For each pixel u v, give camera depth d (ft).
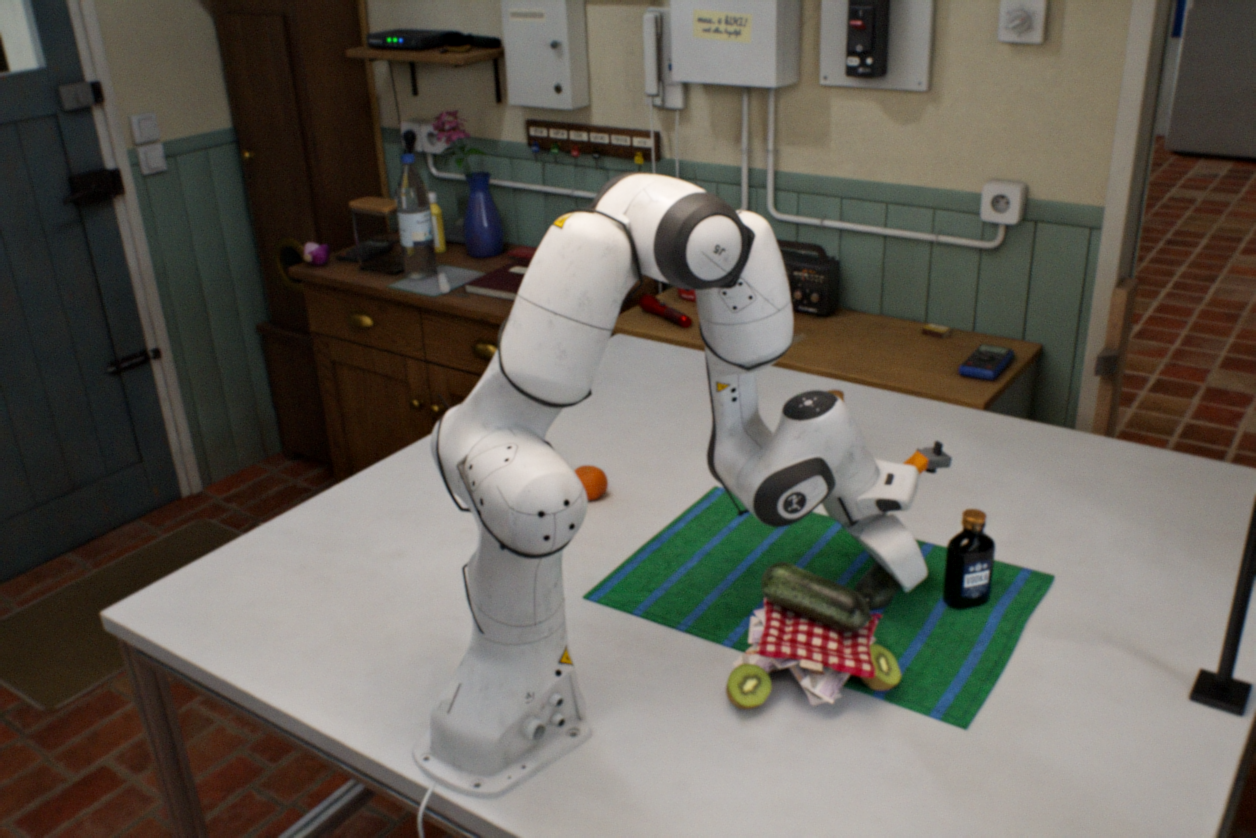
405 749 4.486
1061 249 7.840
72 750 8.553
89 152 10.488
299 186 11.023
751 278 4.233
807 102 8.565
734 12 8.200
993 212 7.886
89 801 8.058
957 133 7.990
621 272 3.981
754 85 8.322
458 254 10.489
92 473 11.243
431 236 9.703
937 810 4.077
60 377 10.759
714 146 9.181
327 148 10.839
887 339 8.311
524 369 3.961
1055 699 4.595
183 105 11.184
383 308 9.914
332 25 10.579
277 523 6.161
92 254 10.724
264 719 4.967
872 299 8.827
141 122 10.748
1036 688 4.662
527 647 4.317
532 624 4.286
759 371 7.792
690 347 8.458
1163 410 13.096
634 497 6.260
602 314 3.968
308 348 11.885
